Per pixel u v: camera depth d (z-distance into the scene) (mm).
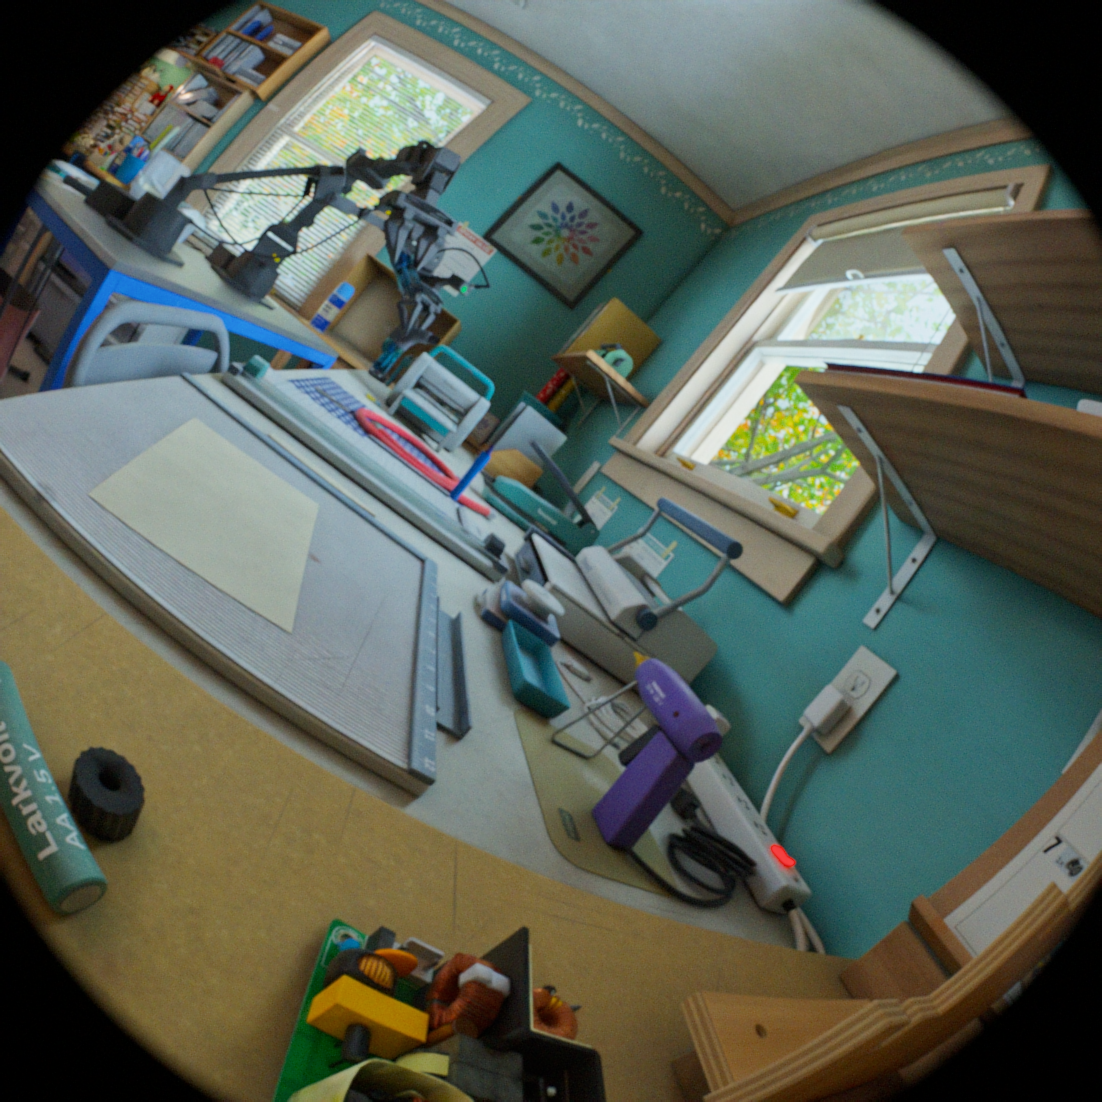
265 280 1099
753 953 209
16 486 181
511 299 2367
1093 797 195
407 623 413
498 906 149
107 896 65
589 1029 119
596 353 1802
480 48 1911
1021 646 414
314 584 354
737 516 966
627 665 740
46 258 1357
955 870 345
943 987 91
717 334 1596
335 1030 72
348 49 1777
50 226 487
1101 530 267
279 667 255
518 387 2494
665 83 1685
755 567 844
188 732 120
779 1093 76
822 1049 77
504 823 300
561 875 288
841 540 722
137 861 78
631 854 348
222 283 967
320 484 515
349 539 465
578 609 710
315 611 327
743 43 1201
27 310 1092
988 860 217
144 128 1565
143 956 61
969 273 490
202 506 314
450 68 1921
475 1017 80
